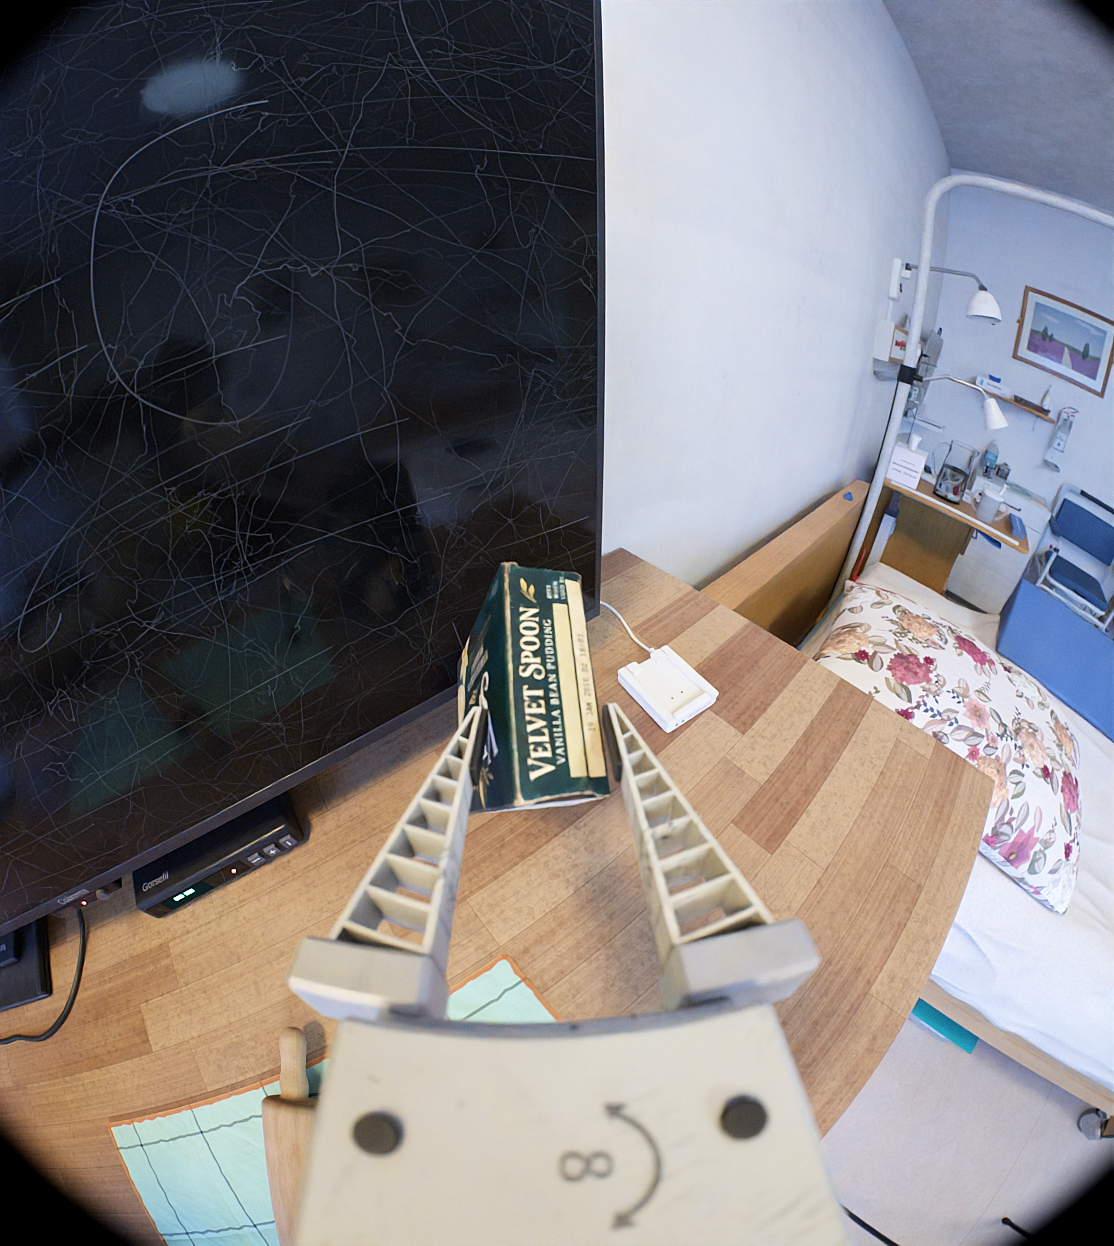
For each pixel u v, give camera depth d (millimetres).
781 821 281
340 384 158
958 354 1628
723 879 74
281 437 152
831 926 209
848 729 342
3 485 66
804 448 911
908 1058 478
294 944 198
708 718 366
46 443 76
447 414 201
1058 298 949
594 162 163
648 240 369
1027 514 1446
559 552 307
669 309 441
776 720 358
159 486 122
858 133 460
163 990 135
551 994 193
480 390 206
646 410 505
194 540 143
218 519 147
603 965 208
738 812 291
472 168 134
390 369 170
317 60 61
